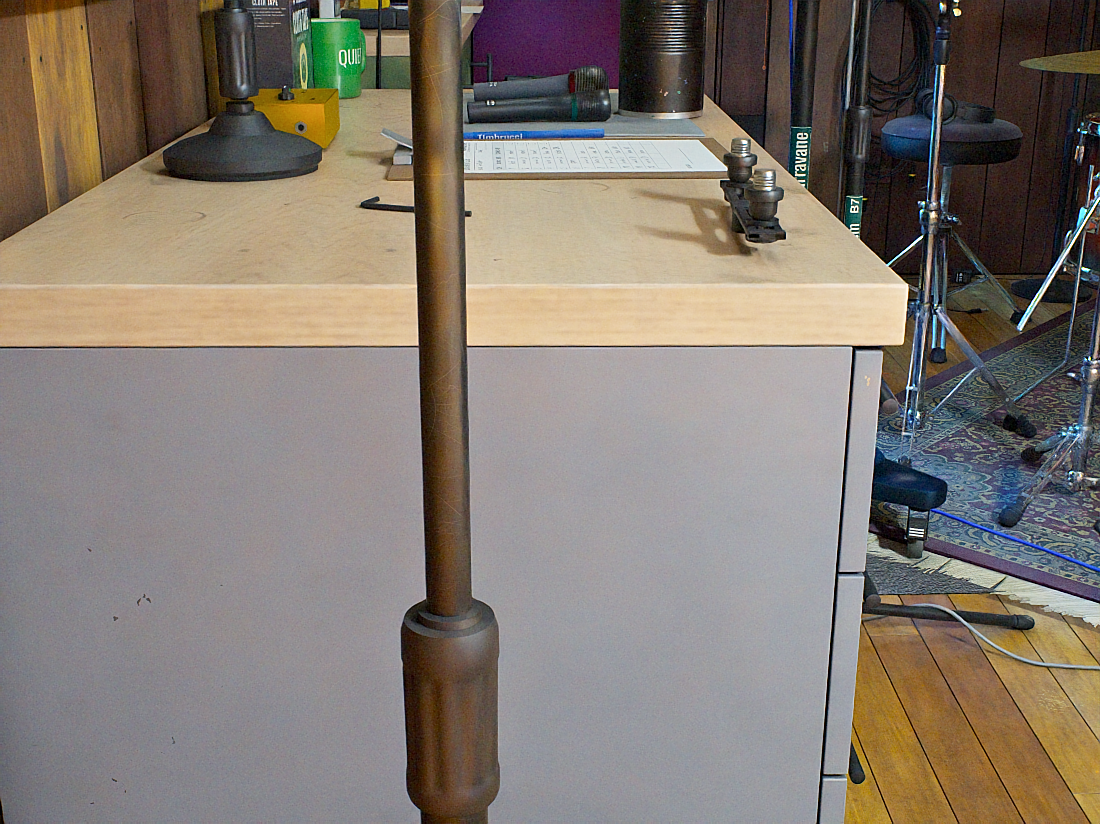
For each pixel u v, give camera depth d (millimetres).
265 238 965
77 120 1160
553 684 929
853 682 933
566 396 863
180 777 950
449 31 412
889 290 843
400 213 1051
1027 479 2804
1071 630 2219
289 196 1118
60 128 1118
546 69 4244
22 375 855
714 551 899
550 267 882
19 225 1025
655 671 927
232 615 910
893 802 1780
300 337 849
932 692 2038
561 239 963
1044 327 3882
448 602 472
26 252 922
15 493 881
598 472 880
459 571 470
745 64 4294
